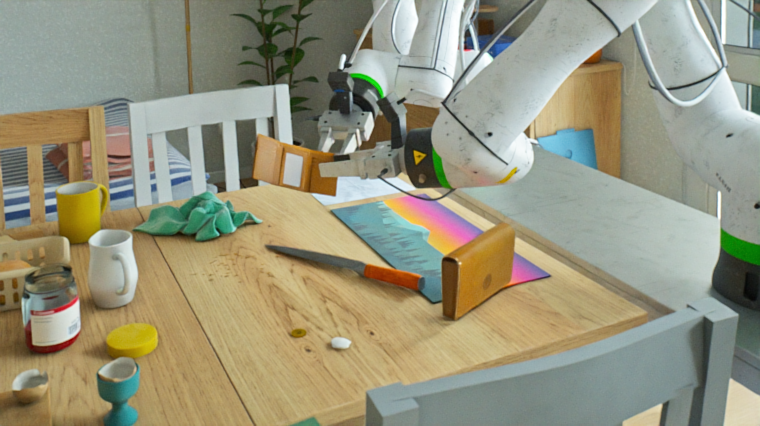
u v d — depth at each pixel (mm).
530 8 3289
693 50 1260
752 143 1116
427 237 1405
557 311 1133
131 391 892
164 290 1234
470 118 1088
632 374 742
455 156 1089
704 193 2504
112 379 884
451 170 1220
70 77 3704
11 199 2410
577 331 1076
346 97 1533
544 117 2679
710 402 799
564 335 1067
